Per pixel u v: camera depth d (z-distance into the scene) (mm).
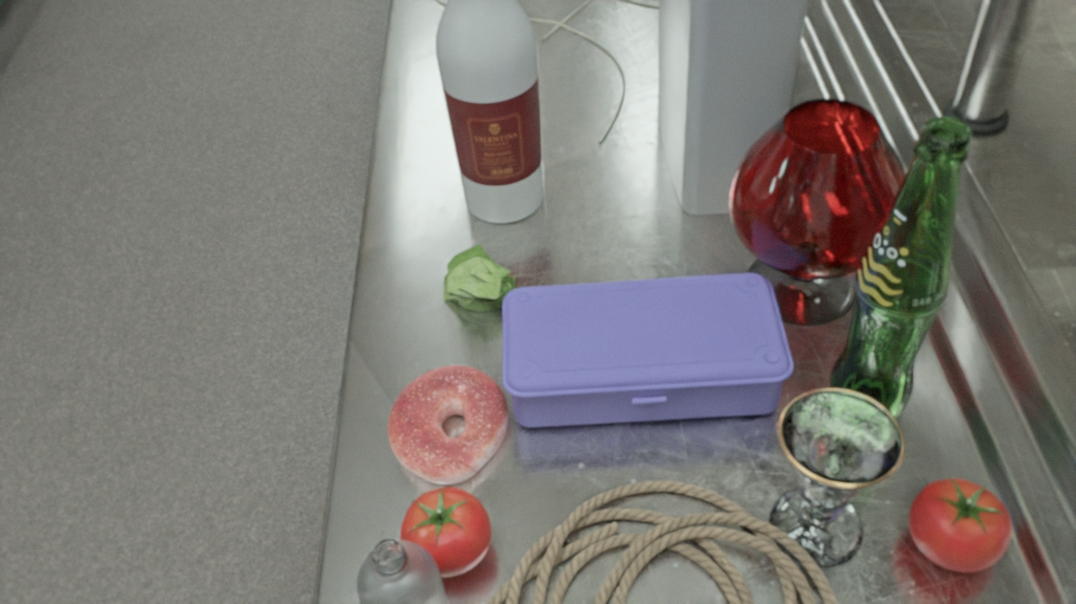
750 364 659
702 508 647
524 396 663
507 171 812
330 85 2595
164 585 1603
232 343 1970
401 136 961
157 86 2659
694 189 824
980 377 681
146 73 2710
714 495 644
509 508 659
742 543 616
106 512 1711
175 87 2649
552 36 1067
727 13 693
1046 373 640
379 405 729
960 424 677
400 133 965
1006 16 741
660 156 907
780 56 722
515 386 664
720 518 626
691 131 779
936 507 584
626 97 977
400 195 898
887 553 614
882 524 628
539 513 654
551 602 602
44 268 2174
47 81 2722
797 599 598
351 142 2411
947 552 575
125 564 1636
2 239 2257
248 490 1720
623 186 882
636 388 659
